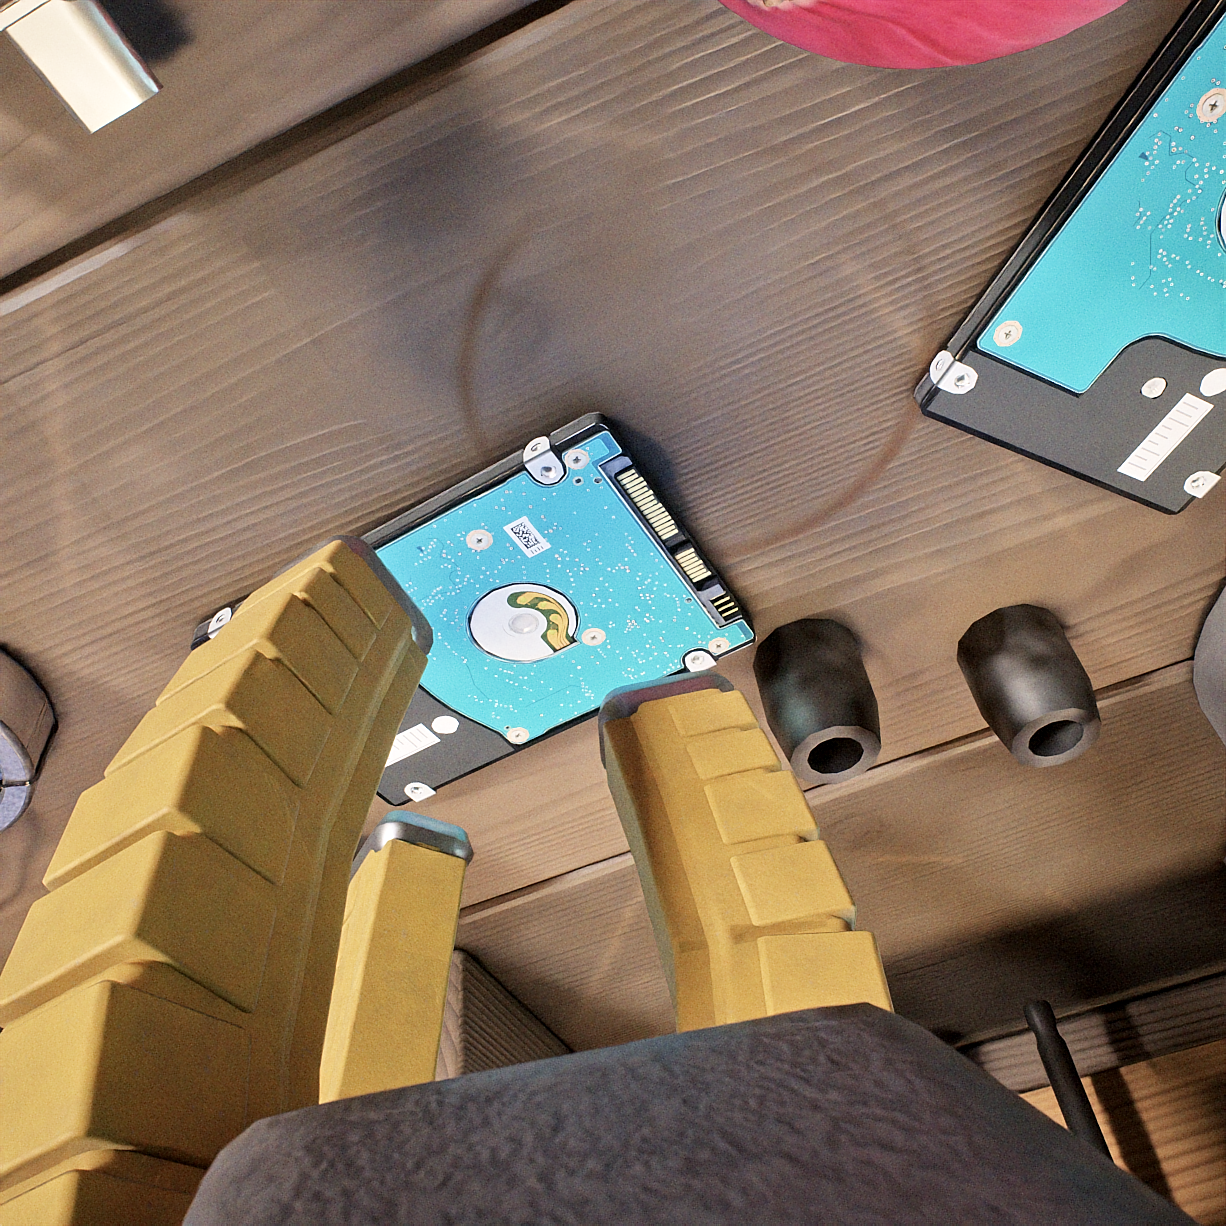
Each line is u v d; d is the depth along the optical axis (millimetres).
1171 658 271
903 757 291
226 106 162
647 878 147
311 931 107
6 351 184
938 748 289
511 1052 330
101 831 101
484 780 274
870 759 236
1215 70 167
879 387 208
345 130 167
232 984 92
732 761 155
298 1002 100
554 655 237
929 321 199
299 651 126
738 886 137
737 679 259
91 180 167
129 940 86
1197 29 163
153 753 106
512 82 164
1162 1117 347
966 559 241
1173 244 186
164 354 188
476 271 184
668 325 194
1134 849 329
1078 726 240
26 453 198
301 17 155
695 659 244
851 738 241
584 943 332
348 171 170
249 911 98
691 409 207
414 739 251
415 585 220
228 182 172
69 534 211
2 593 219
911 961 361
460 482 212
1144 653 268
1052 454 214
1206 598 257
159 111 161
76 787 260
